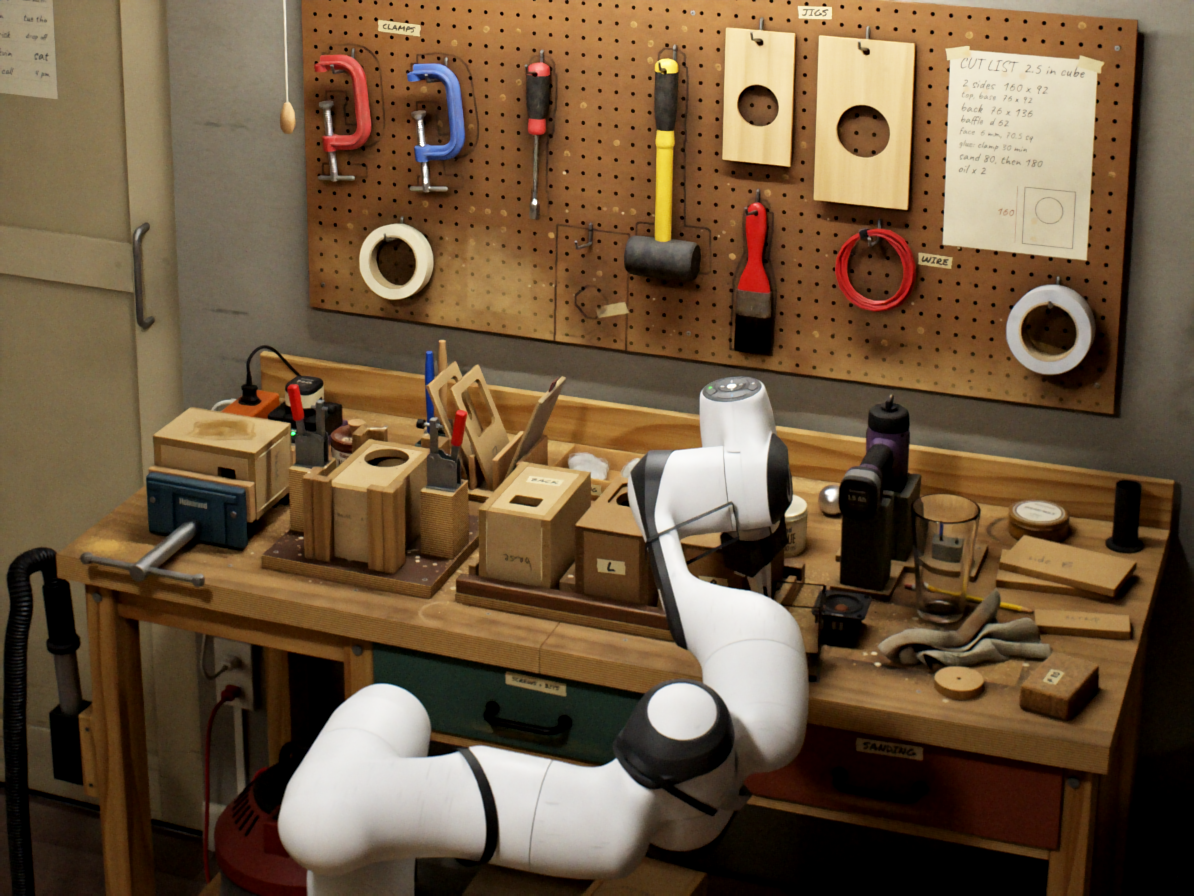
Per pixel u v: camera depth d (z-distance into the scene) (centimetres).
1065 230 317.6
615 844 221.9
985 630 287.6
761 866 359.3
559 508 301.3
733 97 329.9
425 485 318.4
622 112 338.1
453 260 353.4
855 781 281.1
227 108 365.4
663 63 328.7
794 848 356.4
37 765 411.8
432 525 310.5
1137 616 296.3
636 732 225.2
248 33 361.2
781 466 260.0
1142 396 321.2
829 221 330.0
